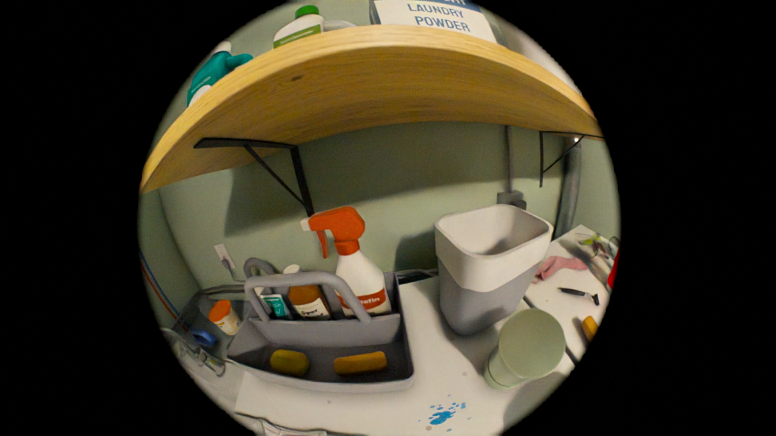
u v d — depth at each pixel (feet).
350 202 1.565
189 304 1.367
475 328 0.804
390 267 1.896
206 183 1.261
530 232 0.801
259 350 0.818
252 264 1.387
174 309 1.037
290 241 1.655
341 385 0.490
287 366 0.712
